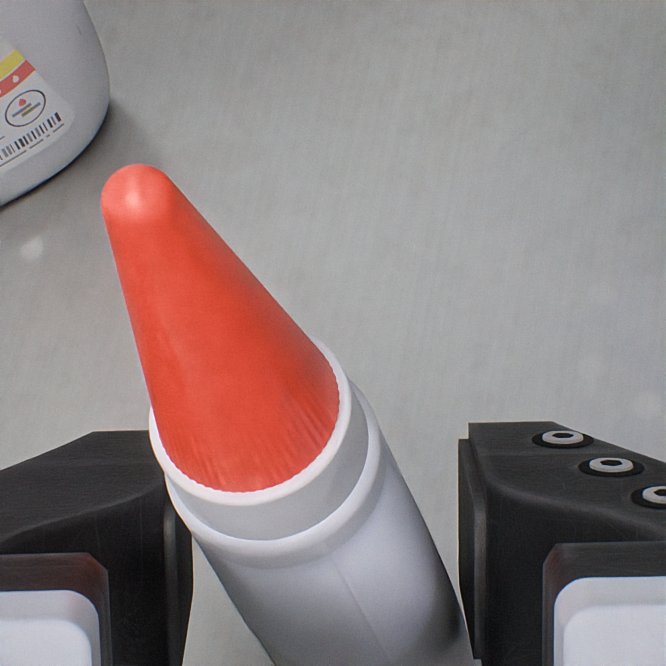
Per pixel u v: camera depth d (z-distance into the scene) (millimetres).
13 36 213
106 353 225
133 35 247
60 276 231
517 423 180
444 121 232
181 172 235
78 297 229
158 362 131
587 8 236
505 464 165
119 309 227
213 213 231
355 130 234
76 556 113
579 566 110
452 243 223
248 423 136
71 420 221
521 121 230
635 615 105
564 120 229
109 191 117
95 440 177
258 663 202
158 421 141
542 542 156
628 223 220
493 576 162
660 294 215
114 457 170
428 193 227
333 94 237
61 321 228
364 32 241
